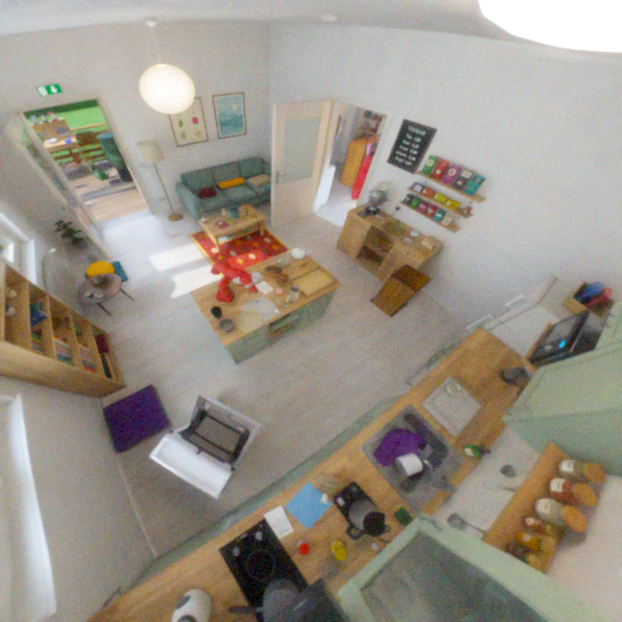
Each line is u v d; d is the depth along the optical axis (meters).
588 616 0.330
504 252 2.274
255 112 3.985
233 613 0.846
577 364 1.012
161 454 1.578
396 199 3.012
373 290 3.370
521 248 2.128
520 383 1.683
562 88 1.370
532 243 2.032
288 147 3.175
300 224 4.346
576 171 1.548
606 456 0.708
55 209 3.425
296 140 3.154
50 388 1.747
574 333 1.179
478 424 1.500
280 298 2.203
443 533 0.671
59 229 3.446
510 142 1.802
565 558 0.601
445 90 1.970
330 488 1.276
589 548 0.586
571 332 1.203
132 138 3.311
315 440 2.144
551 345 1.258
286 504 1.221
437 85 1.996
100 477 1.618
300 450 2.086
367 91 2.553
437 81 1.977
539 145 1.656
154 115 3.238
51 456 1.353
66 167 5.399
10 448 1.195
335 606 0.538
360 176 4.884
